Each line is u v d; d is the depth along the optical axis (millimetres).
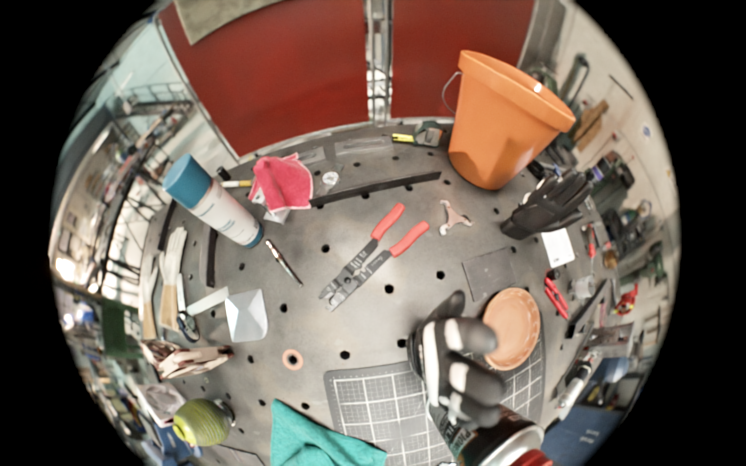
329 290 308
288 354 272
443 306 173
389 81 1572
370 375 253
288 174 339
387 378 249
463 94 247
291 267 336
